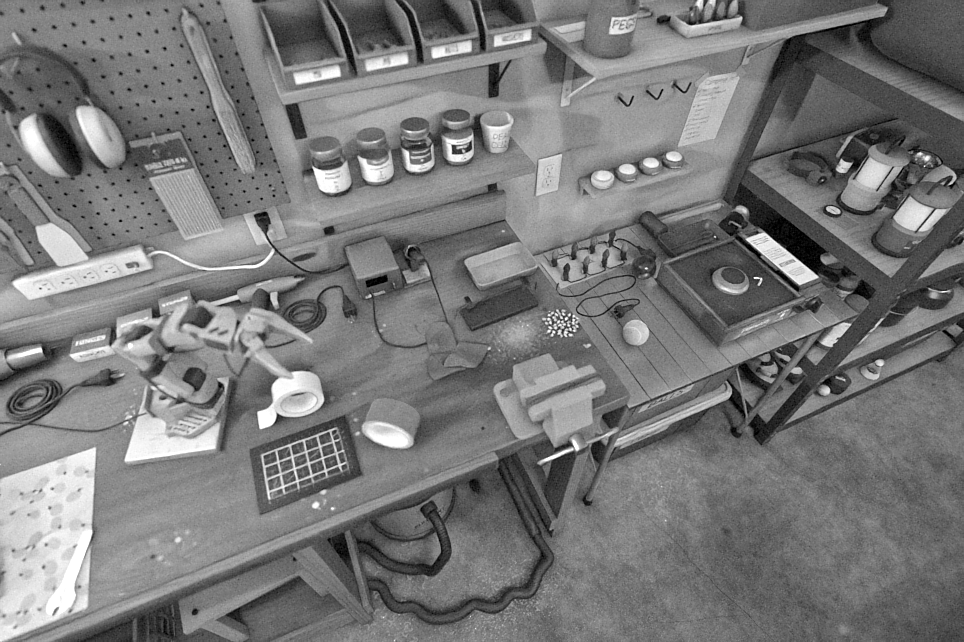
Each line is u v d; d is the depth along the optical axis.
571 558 1.703
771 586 1.645
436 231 1.318
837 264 1.842
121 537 0.863
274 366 0.744
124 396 1.038
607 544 1.730
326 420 1.000
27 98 0.794
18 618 0.786
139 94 0.849
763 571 1.673
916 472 1.884
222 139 0.951
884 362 2.075
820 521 1.774
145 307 1.138
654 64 0.979
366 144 0.993
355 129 1.088
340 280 1.243
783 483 1.860
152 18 0.786
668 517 1.786
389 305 1.190
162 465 0.943
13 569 0.830
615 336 1.363
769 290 1.369
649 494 1.838
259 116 0.949
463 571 1.679
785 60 1.394
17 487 0.917
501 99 1.175
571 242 1.640
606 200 1.564
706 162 1.623
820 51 1.303
